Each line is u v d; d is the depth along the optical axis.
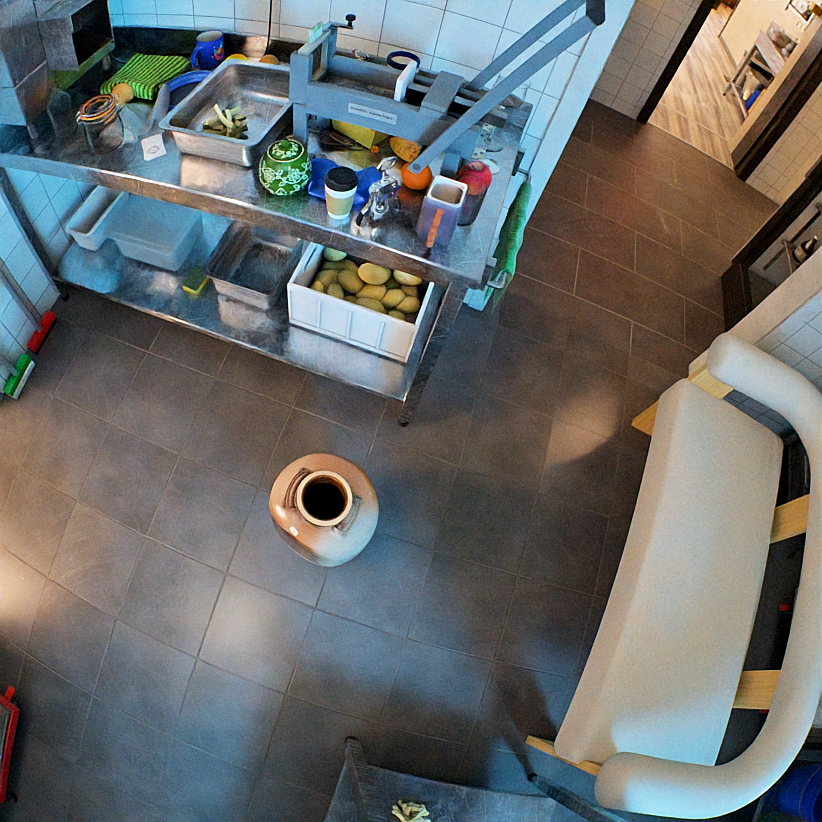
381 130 0.951
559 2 0.920
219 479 1.644
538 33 0.806
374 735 1.400
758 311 1.690
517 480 1.818
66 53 0.847
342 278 1.689
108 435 1.624
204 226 1.789
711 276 2.454
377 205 1.020
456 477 1.786
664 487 1.439
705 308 2.342
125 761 1.196
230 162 1.041
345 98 0.898
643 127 2.950
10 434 1.540
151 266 1.687
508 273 1.143
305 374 1.842
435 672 1.514
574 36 0.627
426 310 1.791
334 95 0.896
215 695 1.365
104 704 1.263
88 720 1.223
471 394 1.920
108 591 1.422
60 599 1.368
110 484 1.562
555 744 1.208
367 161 1.113
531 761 1.422
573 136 2.710
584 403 1.988
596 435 1.942
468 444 1.841
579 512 1.807
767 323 1.612
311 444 1.747
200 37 1.138
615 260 2.337
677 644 1.218
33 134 0.987
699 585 1.297
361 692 1.453
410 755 1.387
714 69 3.931
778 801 1.206
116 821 1.082
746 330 1.751
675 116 3.151
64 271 1.621
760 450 1.542
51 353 1.694
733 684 1.184
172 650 1.395
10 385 1.550
